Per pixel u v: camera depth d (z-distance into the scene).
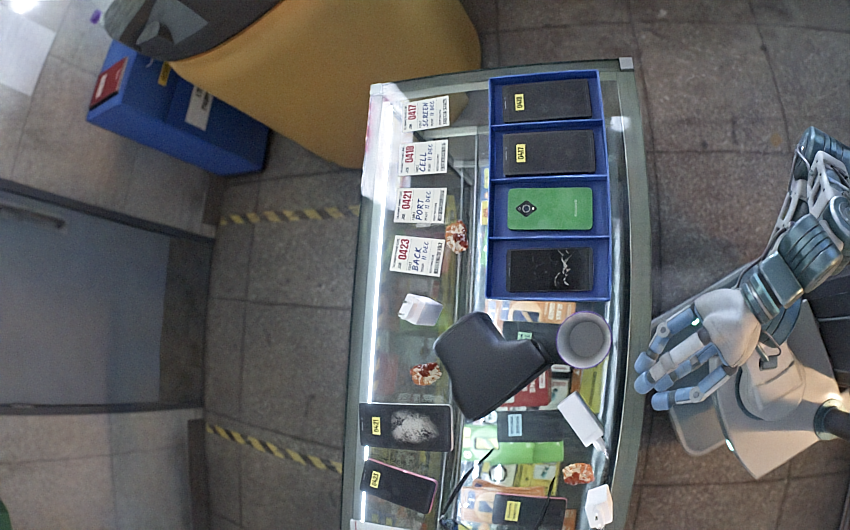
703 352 0.510
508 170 0.720
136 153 1.842
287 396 1.966
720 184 1.362
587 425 0.579
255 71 1.192
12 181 1.264
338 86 1.360
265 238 2.170
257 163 2.160
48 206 1.434
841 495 0.909
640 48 1.561
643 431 1.342
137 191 1.860
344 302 1.923
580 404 0.589
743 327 0.412
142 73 1.501
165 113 1.630
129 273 1.824
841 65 1.137
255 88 1.281
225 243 2.287
